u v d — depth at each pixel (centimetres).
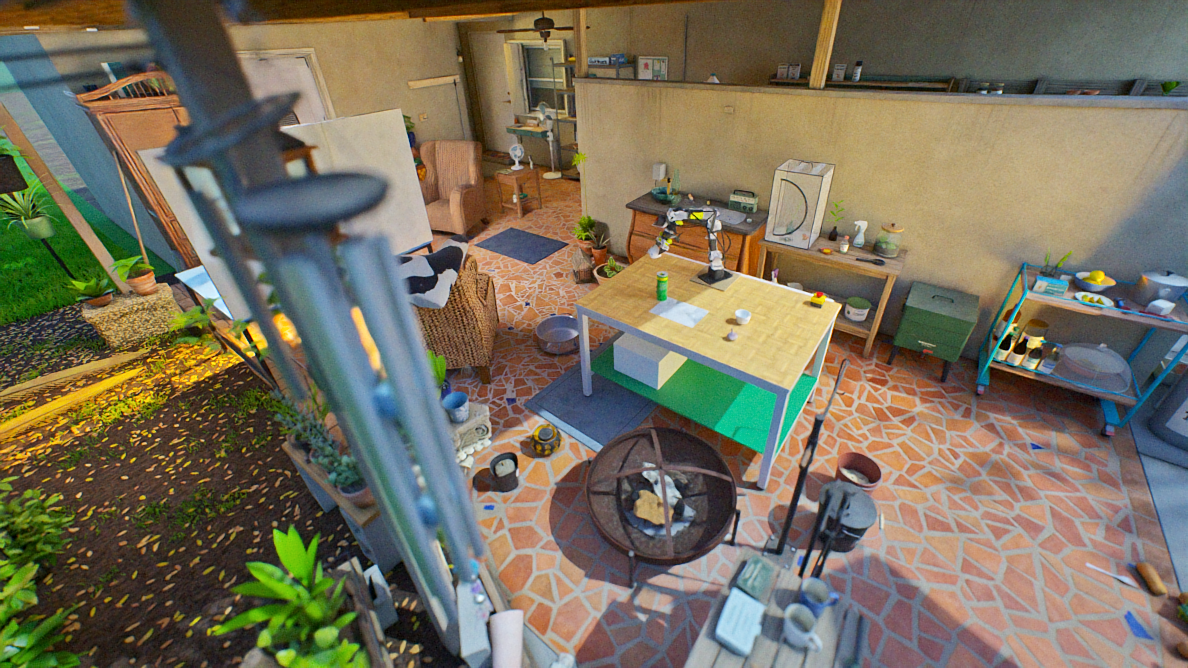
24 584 204.0
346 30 560.8
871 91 316.7
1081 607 206.4
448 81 685.4
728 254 381.1
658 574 222.5
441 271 269.2
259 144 89.6
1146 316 249.7
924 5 447.7
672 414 312.1
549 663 193.3
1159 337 283.6
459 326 314.9
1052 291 276.9
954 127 295.4
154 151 241.5
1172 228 261.0
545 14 705.9
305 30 528.2
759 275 377.7
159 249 535.5
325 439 206.5
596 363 323.9
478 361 339.7
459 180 588.1
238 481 277.8
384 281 64.9
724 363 234.5
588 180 500.1
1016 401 310.8
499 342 389.1
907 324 324.4
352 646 154.9
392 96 627.5
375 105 612.9
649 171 448.6
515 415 316.6
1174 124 244.7
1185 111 240.9
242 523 254.1
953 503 248.9
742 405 284.1
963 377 332.2
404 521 82.2
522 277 485.2
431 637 203.2
